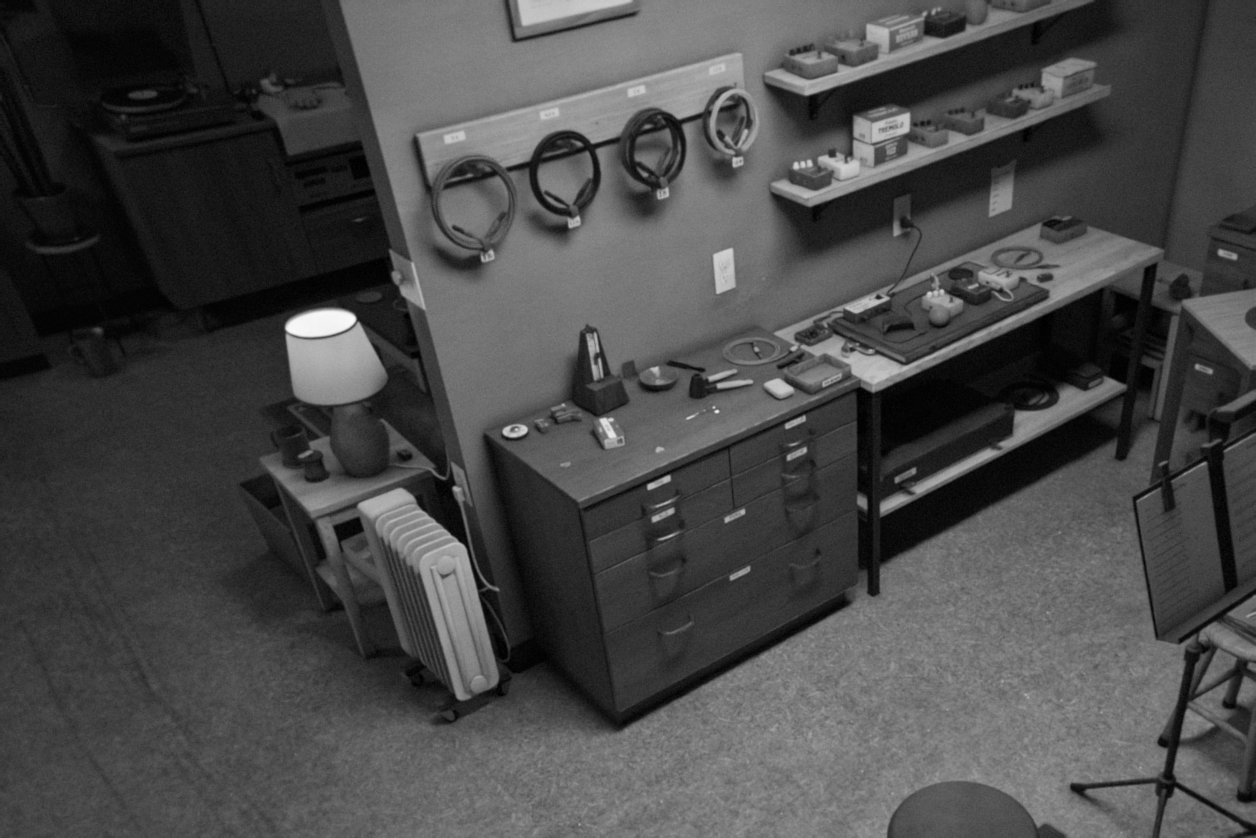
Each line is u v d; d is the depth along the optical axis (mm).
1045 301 3954
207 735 3719
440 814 3424
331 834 3389
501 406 3394
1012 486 4580
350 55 2803
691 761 3535
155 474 4876
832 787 3432
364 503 3532
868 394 3651
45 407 5304
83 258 5775
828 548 3817
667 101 3266
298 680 3894
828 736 3590
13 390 5421
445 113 2953
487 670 3643
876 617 4012
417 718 3732
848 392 3549
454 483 3862
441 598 3421
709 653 3695
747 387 3527
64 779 3609
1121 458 4671
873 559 4004
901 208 3985
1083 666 3782
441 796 3477
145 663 3992
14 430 5160
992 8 3797
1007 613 3999
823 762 3509
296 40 5897
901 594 4102
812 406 3469
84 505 4718
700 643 3648
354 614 3859
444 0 2848
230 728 3738
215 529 4569
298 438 3735
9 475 4894
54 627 4154
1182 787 3100
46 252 5376
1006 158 4193
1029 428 4305
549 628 3706
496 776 3526
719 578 3569
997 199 4253
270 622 4129
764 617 3778
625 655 3473
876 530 3943
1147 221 4846
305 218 5780
